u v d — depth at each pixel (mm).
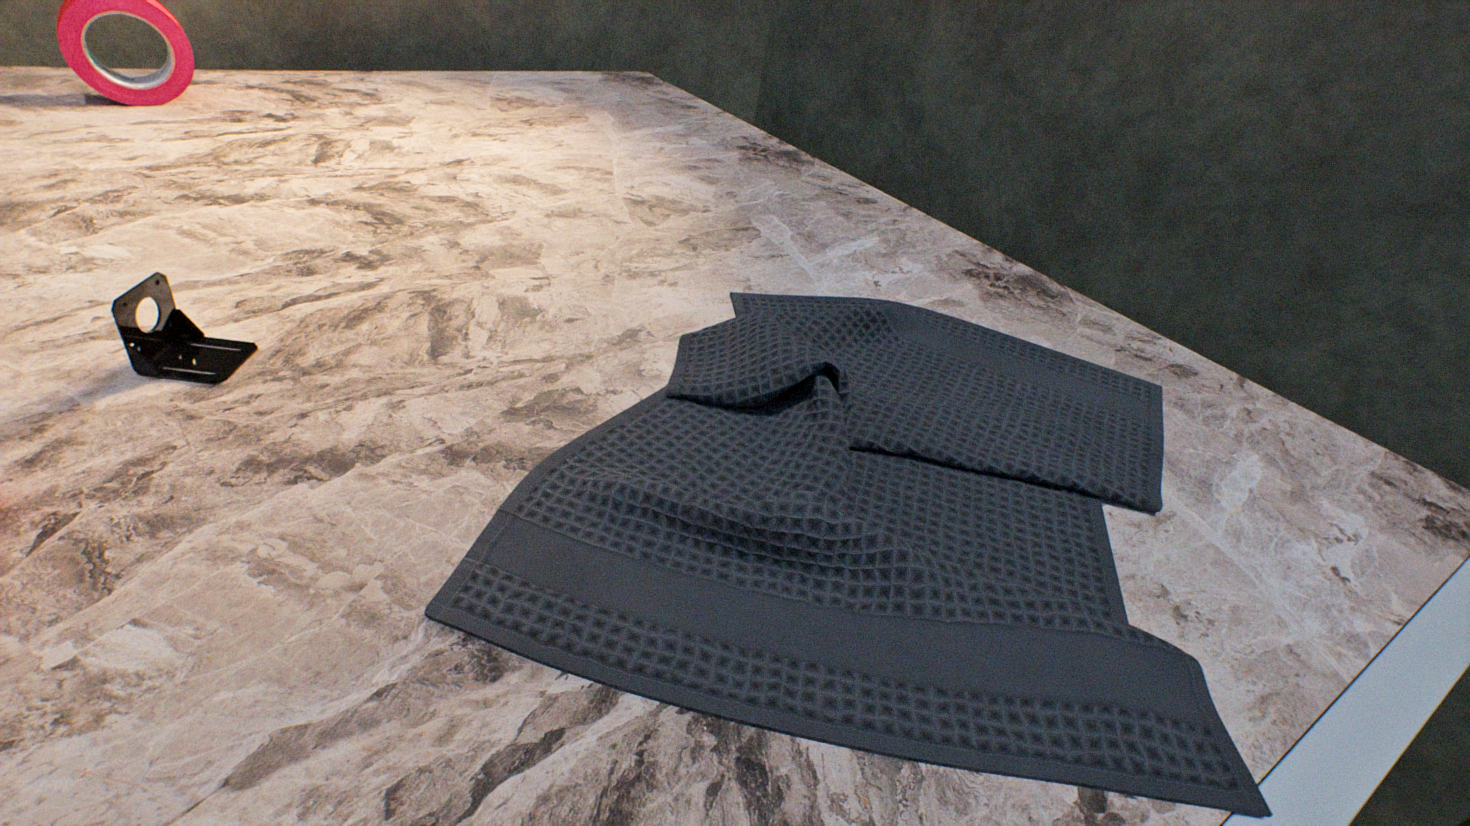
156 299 477
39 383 451
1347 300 912
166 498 390
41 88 873
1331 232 910
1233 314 1017
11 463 396
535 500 422
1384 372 900
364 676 323
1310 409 969
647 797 297
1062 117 1146
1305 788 344
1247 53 937
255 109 919
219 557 364
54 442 413
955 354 632
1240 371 1026
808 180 978
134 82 872
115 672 310
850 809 304
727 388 514
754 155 1038
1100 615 389
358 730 303
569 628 355
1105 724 345
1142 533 475
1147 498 489
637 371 551
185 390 464
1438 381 863
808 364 495
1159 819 318
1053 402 589
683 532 410
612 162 933
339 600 353
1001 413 551
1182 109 1010
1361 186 878
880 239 838
